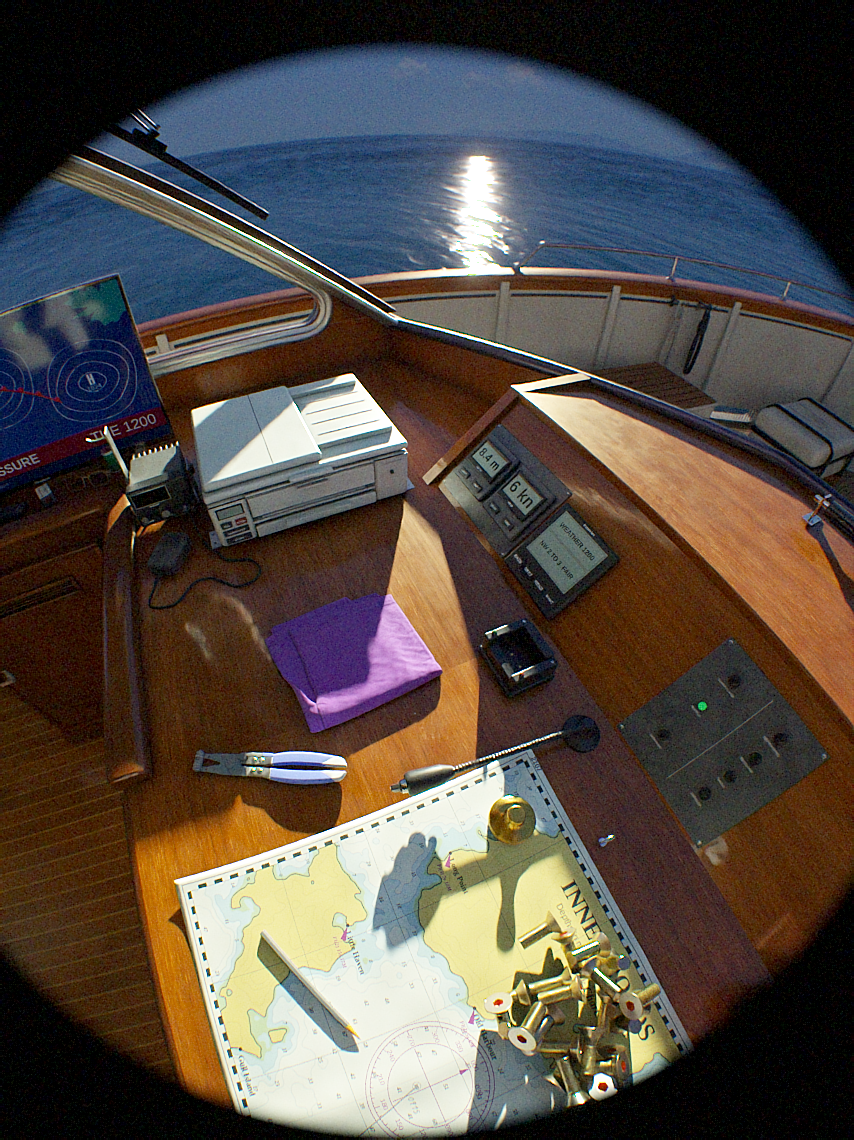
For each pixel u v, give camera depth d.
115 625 0.720
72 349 0.847
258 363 1.248
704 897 0.477
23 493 1.018
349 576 0.819
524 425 0.874
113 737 0.597
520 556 0.786
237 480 0.778
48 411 0.912
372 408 0.937
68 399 0.917
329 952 0.463
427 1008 0.423
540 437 0.843
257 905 0.494
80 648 1.195
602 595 0.695
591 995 0.420
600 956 0.435
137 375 0.956
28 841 1.272
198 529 0.905
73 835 1.301
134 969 1.064
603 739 0.621
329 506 0.881
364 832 0.552
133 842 0.534
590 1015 0.407
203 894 0.497
